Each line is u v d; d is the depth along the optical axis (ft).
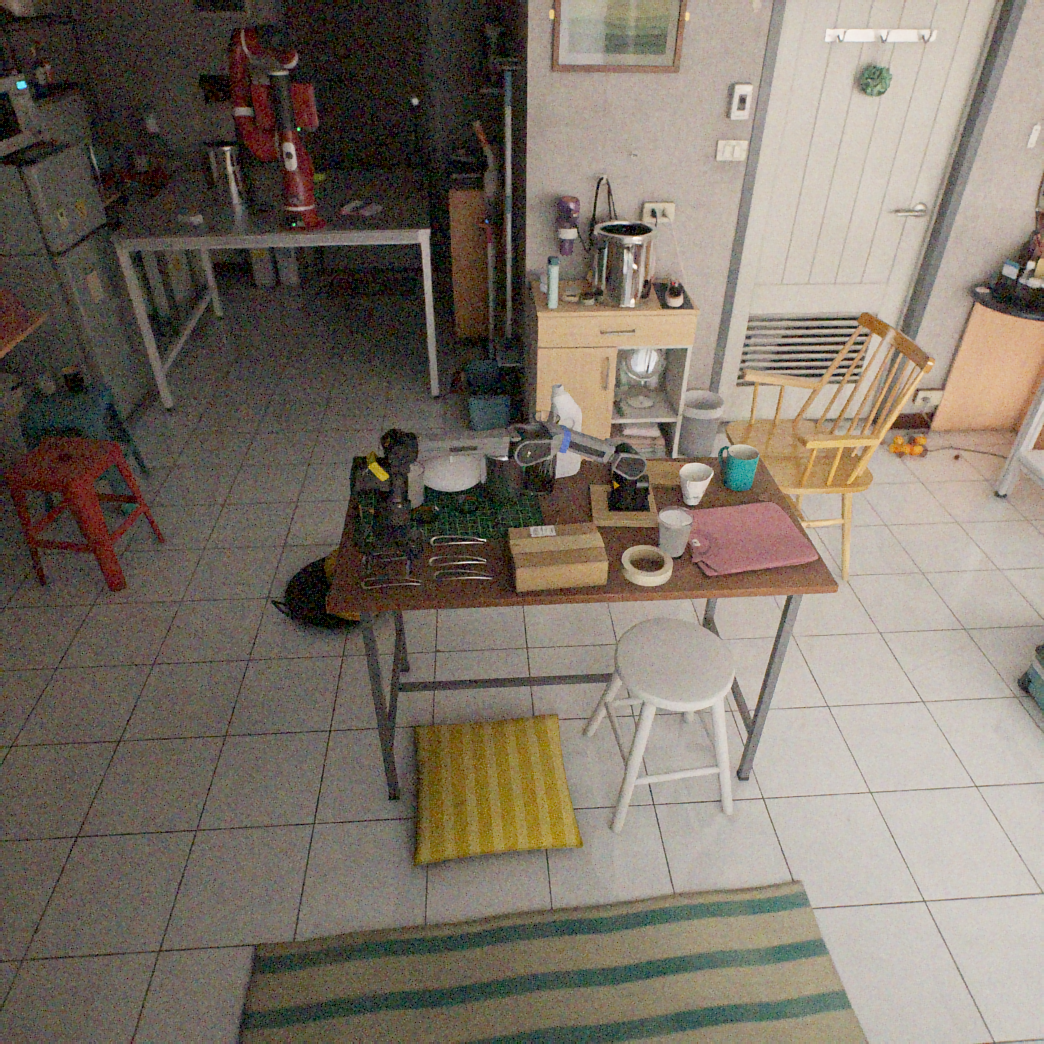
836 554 9.578
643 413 10.629
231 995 5.422
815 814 6.624
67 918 5.849
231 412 12.479
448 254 18.181
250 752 7.096
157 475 10.924
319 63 15.724
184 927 5.802
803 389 12.040
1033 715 7.528
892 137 9.945
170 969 5.559
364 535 5.290
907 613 8.708
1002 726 7.414
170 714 7.447
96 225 11.222
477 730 6.994
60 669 7.910
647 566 5.560
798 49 9.266
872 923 5.870
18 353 11.037
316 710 7.503
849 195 10.342
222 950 5.669
